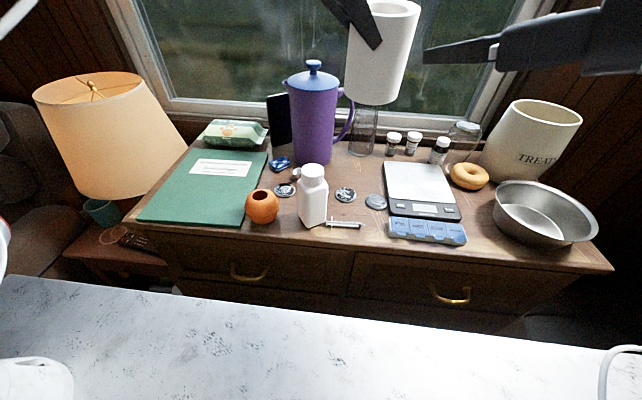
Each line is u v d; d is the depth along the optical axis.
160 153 0.705
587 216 0.531
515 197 0.627
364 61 0.300
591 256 0.527
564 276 0.548
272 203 0.536
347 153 0.795
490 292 0.628
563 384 0.333
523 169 0.635
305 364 0.343
